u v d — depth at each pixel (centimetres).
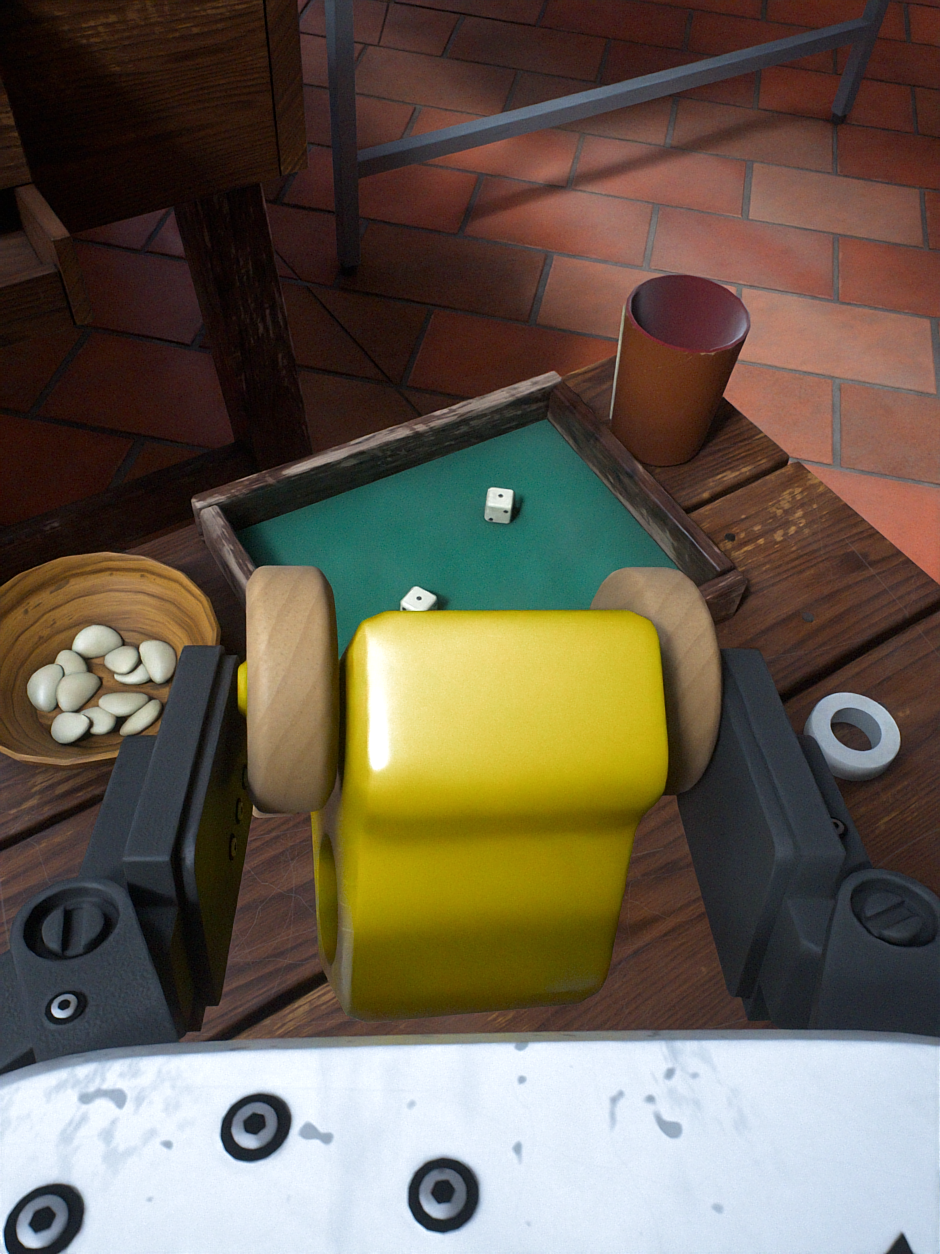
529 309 194.5
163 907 11.9
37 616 53.7
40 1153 7.8
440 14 262.2
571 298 197.3
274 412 117.7
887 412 183.8
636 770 12.5
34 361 176.6
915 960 11.2
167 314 186.3
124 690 53.6
